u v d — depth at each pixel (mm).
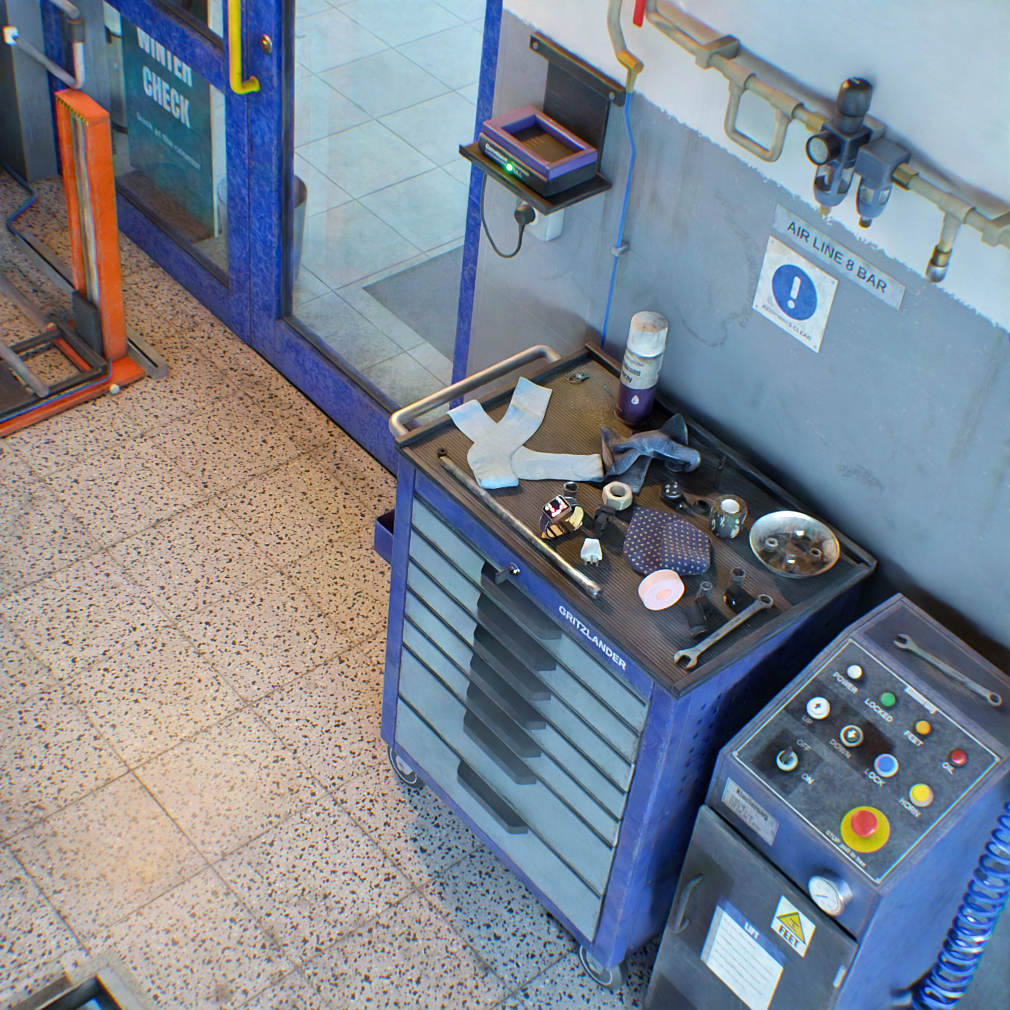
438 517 3004
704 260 2999
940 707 2674
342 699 3858
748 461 3131
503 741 3166
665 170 2981
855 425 2879
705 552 2872
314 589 4092
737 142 2723
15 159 5177
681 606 2792
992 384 2615
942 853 2638
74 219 4374
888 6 2474
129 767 3673
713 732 2861
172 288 4879
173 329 4747
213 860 3524
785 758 2667
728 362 3061
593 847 3067
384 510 4306
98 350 4548
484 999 3351
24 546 4110
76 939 3367
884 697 2691
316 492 4331
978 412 2659
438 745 3380
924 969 3075
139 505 4243
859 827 2574
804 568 2864
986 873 2684
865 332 2774
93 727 3741
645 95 2942
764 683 2886
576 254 3269
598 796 2978
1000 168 2440
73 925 3388
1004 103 2390
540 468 2996
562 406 3127
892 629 2783
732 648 2718
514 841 3297
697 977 3037
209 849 3543
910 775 2631
